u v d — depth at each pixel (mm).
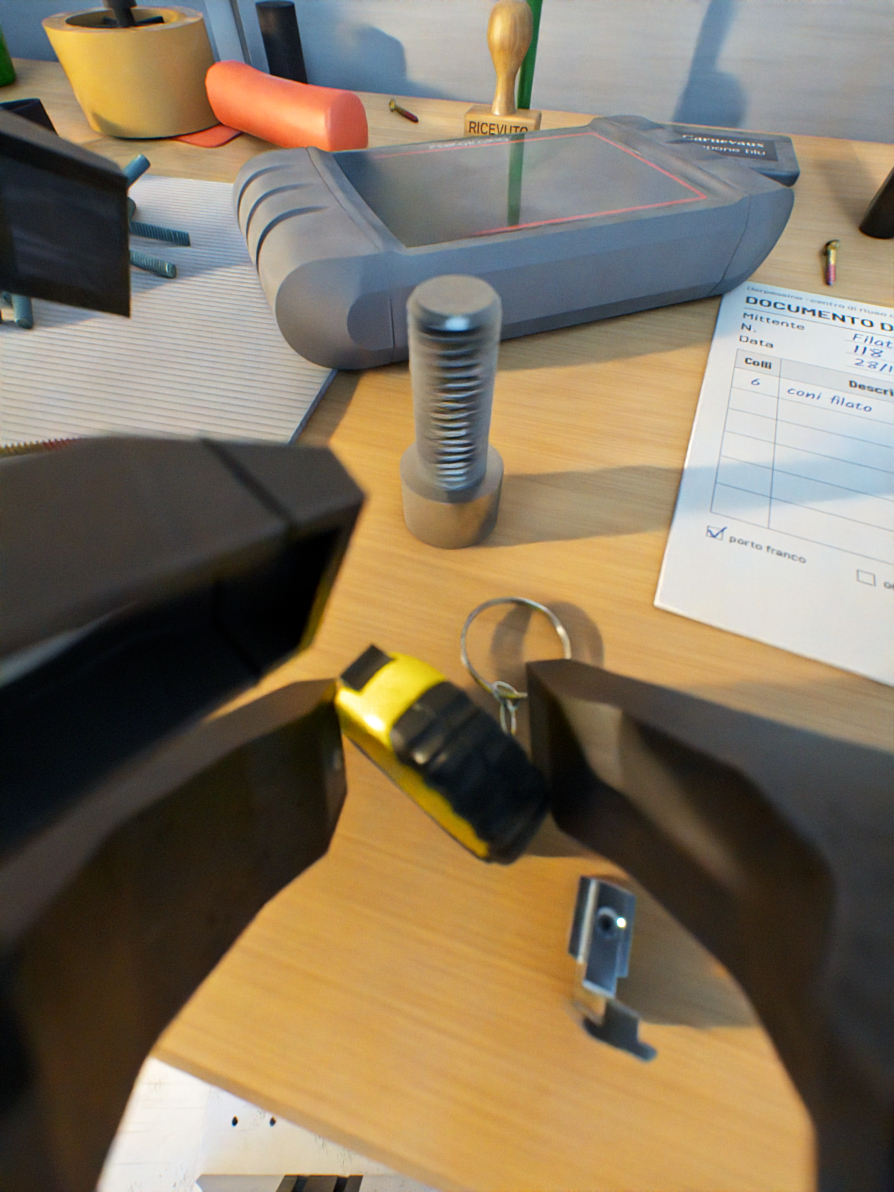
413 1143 76
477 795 66
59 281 91
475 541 141
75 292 94
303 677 119
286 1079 80
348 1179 345
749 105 367
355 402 179
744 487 154
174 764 59
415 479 129
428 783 67
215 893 58
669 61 361
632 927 90
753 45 343
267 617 59
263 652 55
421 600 132
